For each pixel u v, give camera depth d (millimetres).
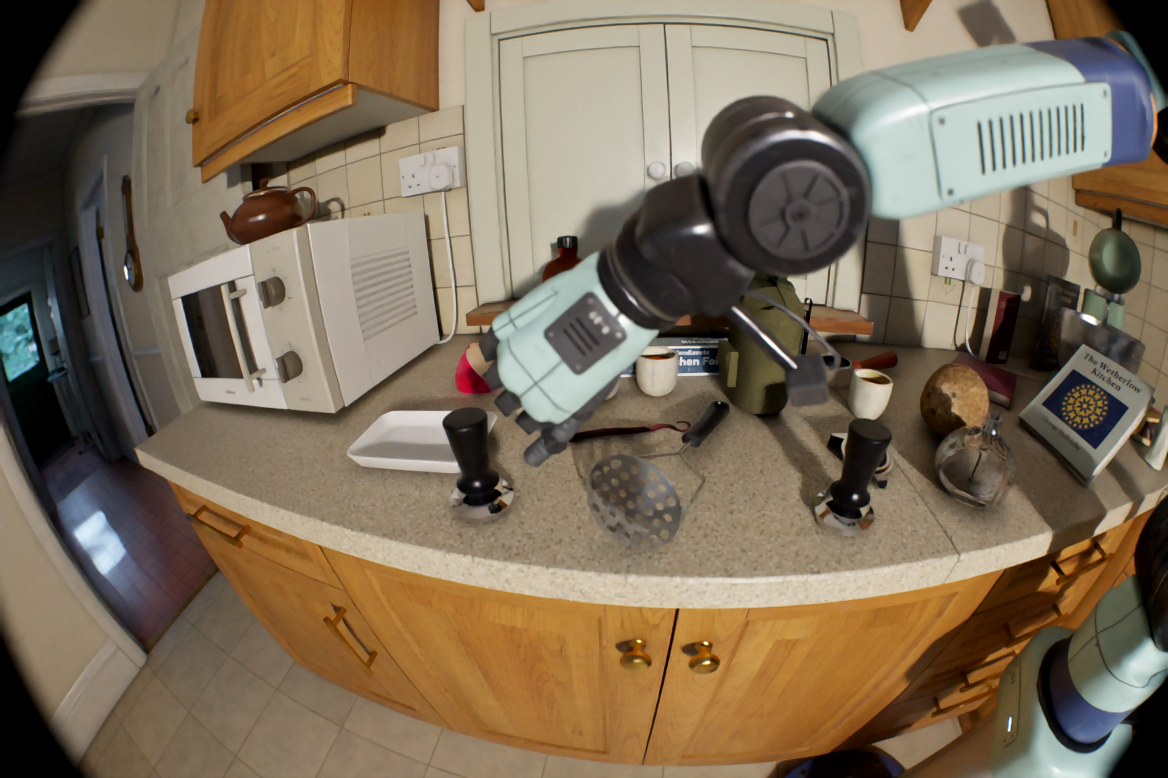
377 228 573
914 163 112
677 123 654
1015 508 259
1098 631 106
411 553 311
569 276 227
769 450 421
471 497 347
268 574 505
